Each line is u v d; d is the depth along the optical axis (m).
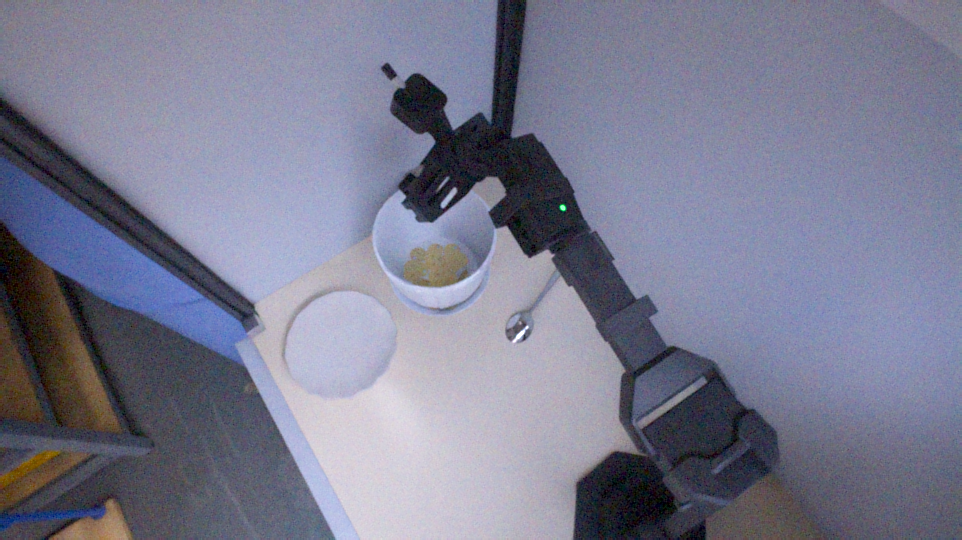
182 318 0.930
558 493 0.791
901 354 0.483
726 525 0.777
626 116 0.633
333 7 0.543
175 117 0.532
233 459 1.456
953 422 0.475
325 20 0.549
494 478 0.798
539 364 0.875
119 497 1.409
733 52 0.459
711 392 0.446
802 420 0.666
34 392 1.139
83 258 0.716
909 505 0.584
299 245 0.855
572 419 0.838
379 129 0.745
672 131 0.579
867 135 0.399
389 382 0.858
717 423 0.430
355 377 0.846
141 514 1.393
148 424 1.491
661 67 0.541
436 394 0.851
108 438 1.283
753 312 0.632
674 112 0.561
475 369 0.870
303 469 0.801
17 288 1.523
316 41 0.563
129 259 0.726
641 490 0.720
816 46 0.395
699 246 0.651
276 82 0.573
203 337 1.055
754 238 0.562
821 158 0.443
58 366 1.428
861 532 0.691
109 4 0.416
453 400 0.847
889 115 0.378
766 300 0.600
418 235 0.942
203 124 0.559
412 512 0.776
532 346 0.888
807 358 0.595
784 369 0.641
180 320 0.941
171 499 1.410
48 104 0.448
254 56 0.532
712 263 0.647
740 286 0.626
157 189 0.590
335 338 0.874
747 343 0.677
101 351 1.578
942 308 0.424
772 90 0.447
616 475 0.795
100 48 0.438
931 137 0.363
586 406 0.847
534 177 0.467
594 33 0.601
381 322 0.884
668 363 0.446
